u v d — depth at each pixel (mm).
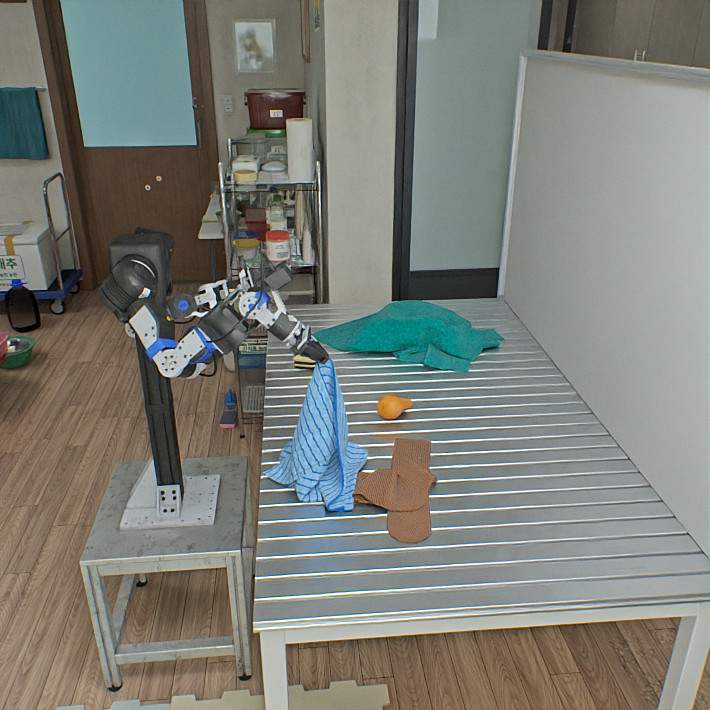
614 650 2125
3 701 1974
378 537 1432
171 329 1541
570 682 2023
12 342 3964
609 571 1344
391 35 2474
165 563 1824
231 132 4604
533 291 2314
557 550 1396
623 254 1676
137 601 2305
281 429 1810
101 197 4807
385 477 1545
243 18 4330
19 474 2951
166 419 1871
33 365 3879
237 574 1859
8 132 4411
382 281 2862
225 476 2123
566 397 1960
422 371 2106
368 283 2859
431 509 1513
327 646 2137
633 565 1359
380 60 2505
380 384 2032
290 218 3684
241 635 1961
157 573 2421
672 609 1315
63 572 2428
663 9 3503
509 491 1570
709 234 1330
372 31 2463
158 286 1664
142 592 2341
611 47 4055
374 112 2578
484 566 1366
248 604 2106
